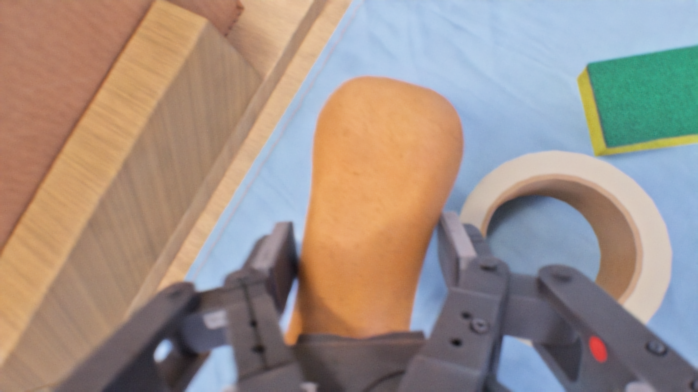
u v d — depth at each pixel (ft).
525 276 0.384
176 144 0.855
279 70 1.056
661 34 0.886
